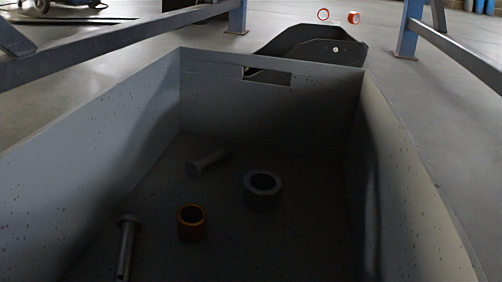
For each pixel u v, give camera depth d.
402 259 0.184
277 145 0.537
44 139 0.245
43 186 0.245
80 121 0.295
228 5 1.349
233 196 0.422
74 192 0.291
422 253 0.158
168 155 0.521
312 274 0.281
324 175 0.465
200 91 0.562
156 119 0.487
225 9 1.318
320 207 0.391
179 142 0.565
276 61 0.495
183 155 0.523
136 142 0.425
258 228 0.359
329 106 0.483
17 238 0.210
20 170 0.217
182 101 0.582
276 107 0.517
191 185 0.445
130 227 0.326
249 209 0.392
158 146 0.507
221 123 0.565
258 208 0.383
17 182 0.214
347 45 0.680
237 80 0.529
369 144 0.360
